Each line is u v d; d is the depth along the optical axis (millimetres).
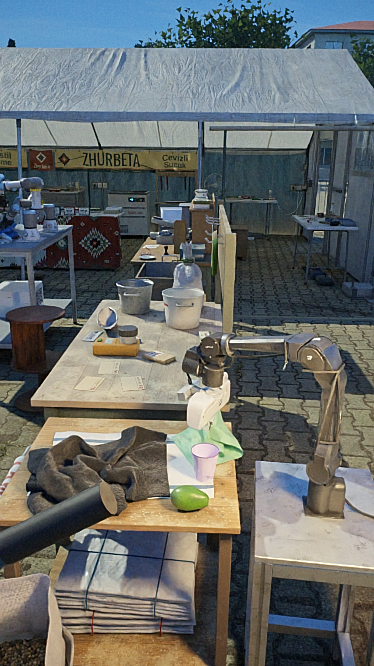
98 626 1397
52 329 4823
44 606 1181
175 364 1925
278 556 1152
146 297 2500
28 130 9704
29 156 10294
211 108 5758
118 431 1535
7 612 1151
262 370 3951
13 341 3128
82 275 6993
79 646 1366
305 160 10097
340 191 7403
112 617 1386
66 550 1696
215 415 1453
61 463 1311
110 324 2345
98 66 7089
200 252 3774
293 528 1239
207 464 1268
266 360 4146
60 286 6386
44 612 1184
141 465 1357
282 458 2805
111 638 1389
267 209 10296
